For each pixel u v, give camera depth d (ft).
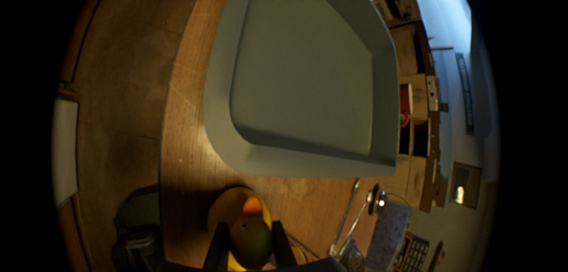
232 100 0.461
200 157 0.440
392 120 0.796
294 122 0.595
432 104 2.695
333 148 0.717
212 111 0.217
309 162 0.327
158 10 1.608
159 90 1.979
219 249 0.255
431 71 2.565
